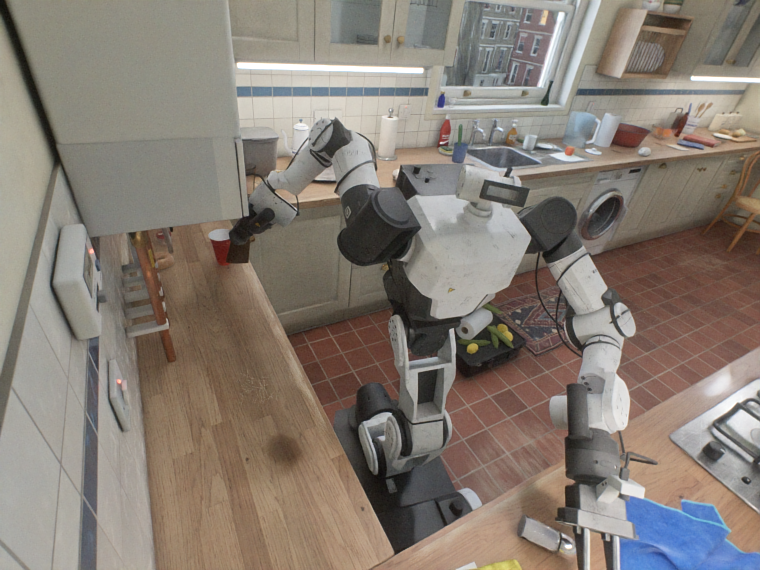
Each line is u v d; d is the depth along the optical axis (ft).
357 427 5.751
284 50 5.812
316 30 5.863
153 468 2.641
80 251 1.674
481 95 9.606
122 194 2.362
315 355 7.667
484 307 8.060
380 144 8.058
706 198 13.149
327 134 2.964
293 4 5.571
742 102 14.293
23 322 1.177
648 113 12.312
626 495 2.029
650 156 10.321
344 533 2.430
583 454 2.307
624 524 2.155
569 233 2.981
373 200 2.469
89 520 1.323
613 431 2.441
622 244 12.633
